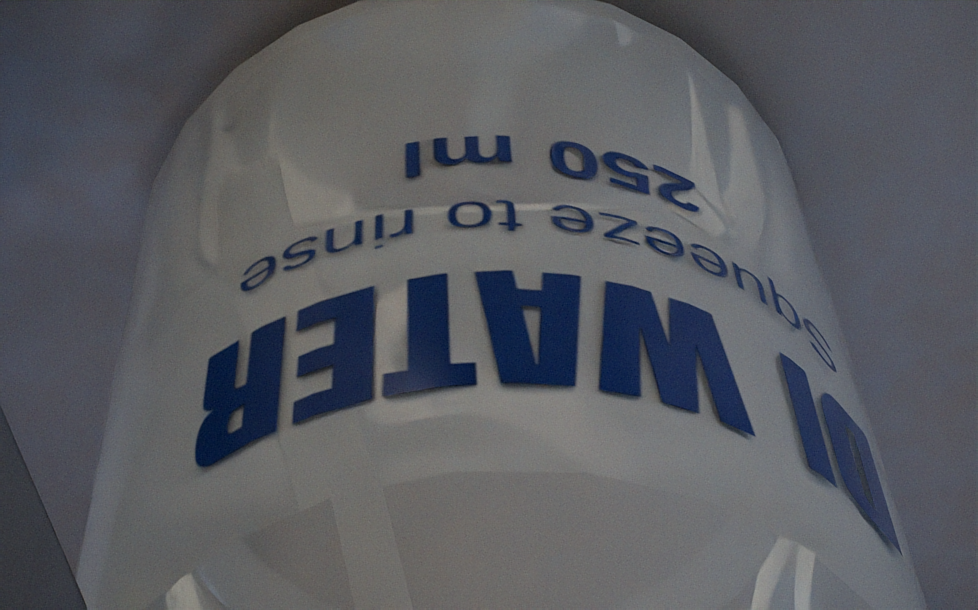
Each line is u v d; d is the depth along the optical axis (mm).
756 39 199
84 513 226
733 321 154
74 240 208
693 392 142
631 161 167
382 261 153
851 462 149
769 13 198
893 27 199
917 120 204
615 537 127
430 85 174
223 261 165
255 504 135
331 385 142
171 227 180
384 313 147
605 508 129
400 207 159
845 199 208
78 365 216
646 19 198
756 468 139
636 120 174
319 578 126
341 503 131
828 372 161
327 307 149
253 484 137
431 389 139
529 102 172
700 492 133
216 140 185
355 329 146
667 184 166
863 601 134
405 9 187
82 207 207
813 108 203
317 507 132
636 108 176
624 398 139
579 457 133
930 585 234
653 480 133
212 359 152
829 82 202
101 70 199
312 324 148
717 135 181
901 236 211
